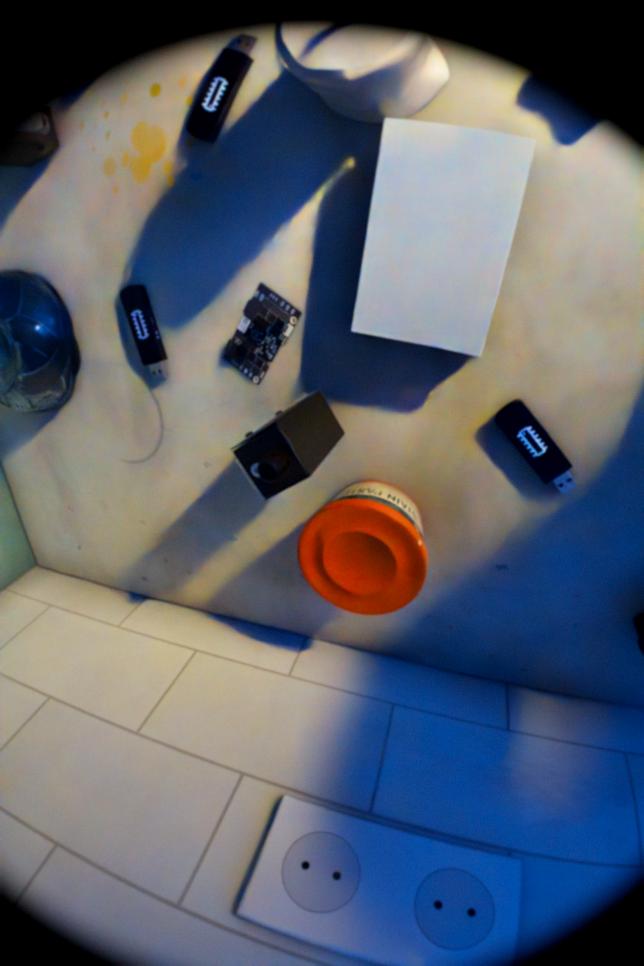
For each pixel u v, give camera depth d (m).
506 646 0.368
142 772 0.315
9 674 0.390
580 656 0.349
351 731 0.350
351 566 0.304
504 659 0.375
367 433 0.316
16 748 0.324
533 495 0.299
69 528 0.481
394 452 0.316
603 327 0.237
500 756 0.327
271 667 0.409
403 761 0.326
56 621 0.458
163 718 0.358
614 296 0.227
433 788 0.306
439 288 0.235
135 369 0.352
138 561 0.468
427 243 0.226
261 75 0.223
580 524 0.297
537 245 0.228
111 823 0.279
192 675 0.400
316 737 0.346
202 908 0.236
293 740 0.343
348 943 0.214
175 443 0.376
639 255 0.212
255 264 0.283
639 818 0.271
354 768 0.322
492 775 0.313
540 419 0.274
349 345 0.290
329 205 0.252
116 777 0.310
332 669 0.407
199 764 0.323
